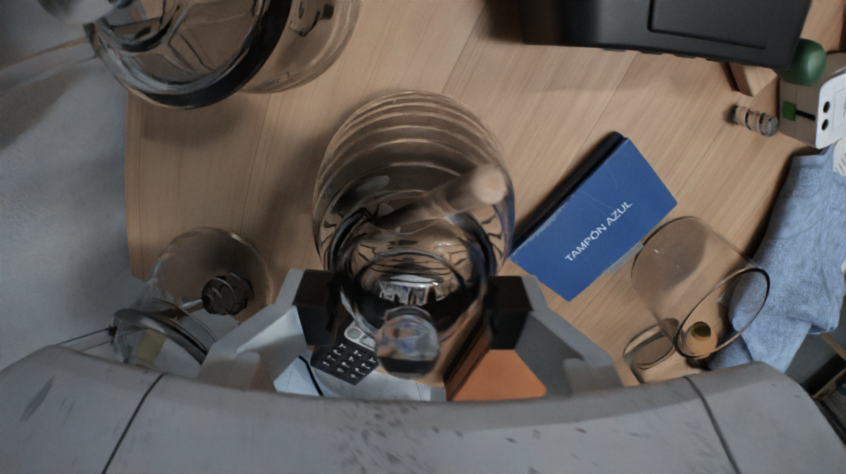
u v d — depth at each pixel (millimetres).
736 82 158
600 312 260
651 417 51
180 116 180
